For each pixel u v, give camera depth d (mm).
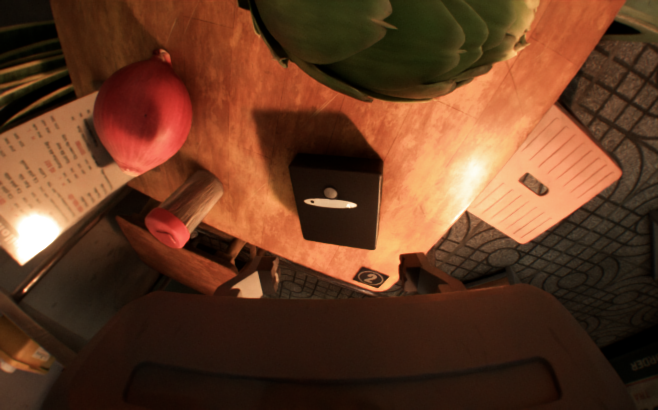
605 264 774
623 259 736
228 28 149
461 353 73
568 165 347
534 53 115
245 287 130
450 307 93
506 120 142
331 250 269
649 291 794
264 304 101
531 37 111
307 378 69
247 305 100
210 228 733
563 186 371
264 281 140
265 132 195
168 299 101
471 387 63
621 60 415
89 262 735
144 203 963
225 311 96
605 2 88
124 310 89
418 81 64
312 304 101
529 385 60
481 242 867
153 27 158
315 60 66
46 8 388
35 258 529
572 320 77
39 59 290
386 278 276
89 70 197
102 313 836
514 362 67
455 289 113
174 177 263
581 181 356
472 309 91
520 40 61
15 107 334
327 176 183
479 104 141
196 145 223
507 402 57
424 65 59
